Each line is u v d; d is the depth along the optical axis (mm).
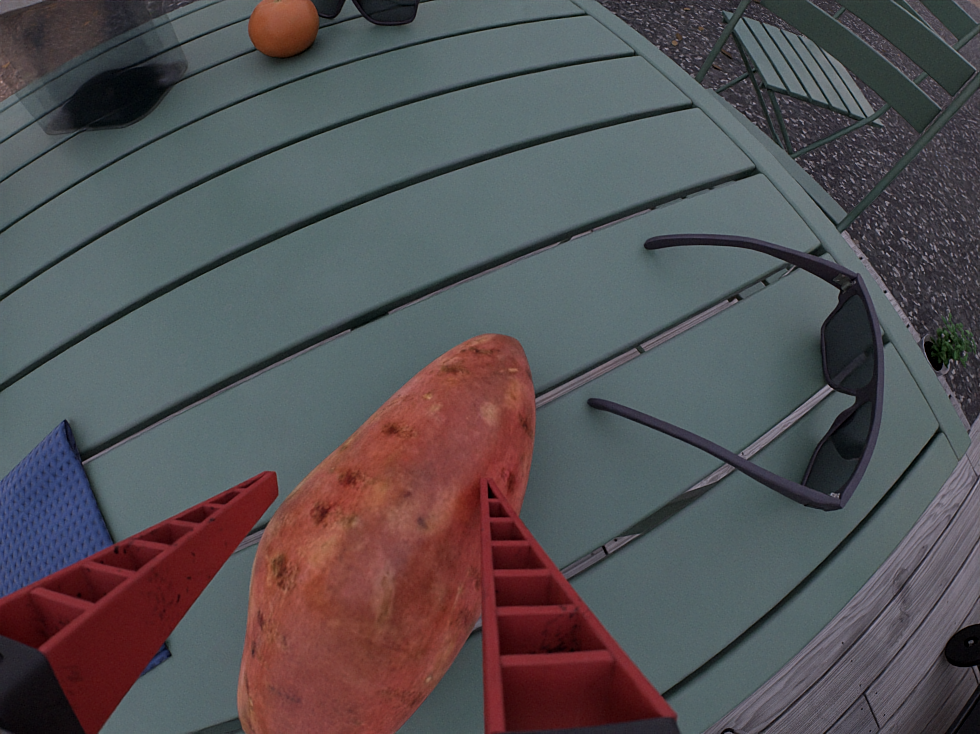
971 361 1174
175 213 274
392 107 324
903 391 259
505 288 264
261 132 304
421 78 334
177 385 230
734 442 238
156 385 229
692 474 231
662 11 1778
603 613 203
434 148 303
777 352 261
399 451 153
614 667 63
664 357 254
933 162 1610
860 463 184
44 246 260
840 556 216
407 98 324
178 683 174
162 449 217
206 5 392
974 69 399
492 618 75
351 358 243
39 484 194
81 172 288
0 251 257
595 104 334
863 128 1603
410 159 298
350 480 147
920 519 955
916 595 877
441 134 308
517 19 381
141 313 245
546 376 246
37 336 234
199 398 237
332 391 235
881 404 196
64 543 188
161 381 230
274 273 259
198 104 318
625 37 381
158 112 315
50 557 185
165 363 234
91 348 234
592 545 215
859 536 220
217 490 212
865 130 1597
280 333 245
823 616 203
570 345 253
